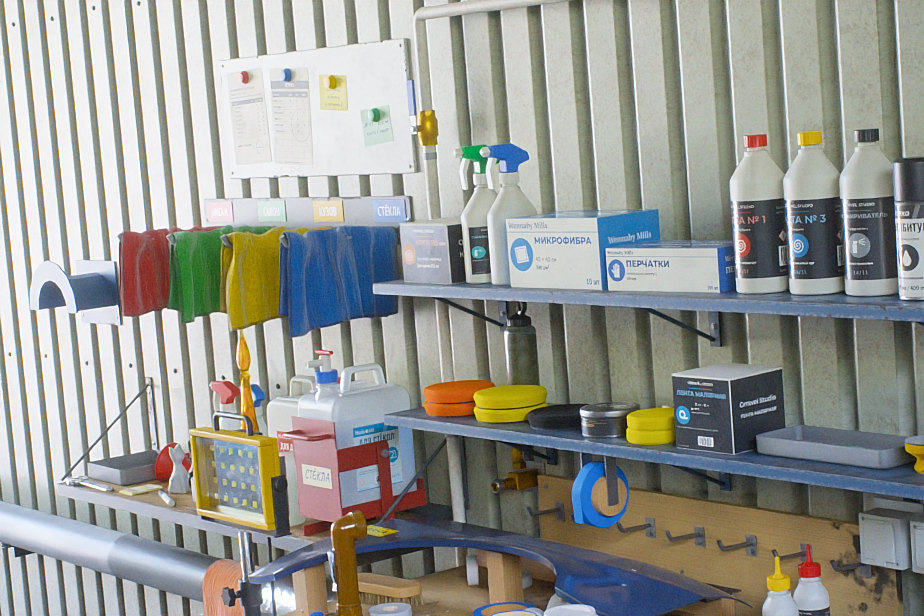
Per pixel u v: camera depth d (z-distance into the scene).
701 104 3.240
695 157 3.267
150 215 4.757
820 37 3.024
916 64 2.885
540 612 3.213
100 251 4.962
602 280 3.187
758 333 3.206
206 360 4.618
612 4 3.375
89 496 4.573
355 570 3.364
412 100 3.731
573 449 3.238
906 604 3.034
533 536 3.749
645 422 3.132
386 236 3.924
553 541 3.445
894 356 2.988
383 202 3.967
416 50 3.740
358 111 3.990
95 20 4.825
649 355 3.435
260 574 3.449
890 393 3.004
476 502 3.864
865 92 2.965
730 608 3.274
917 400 2.966
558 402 3.631
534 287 3.307
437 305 3.794
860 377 3.048
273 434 4.134
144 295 4.338
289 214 4.247
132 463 4.800
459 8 3.622
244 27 4.300
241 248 3.964
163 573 4.580
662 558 3.432
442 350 3.802
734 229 2.963
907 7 2.884
